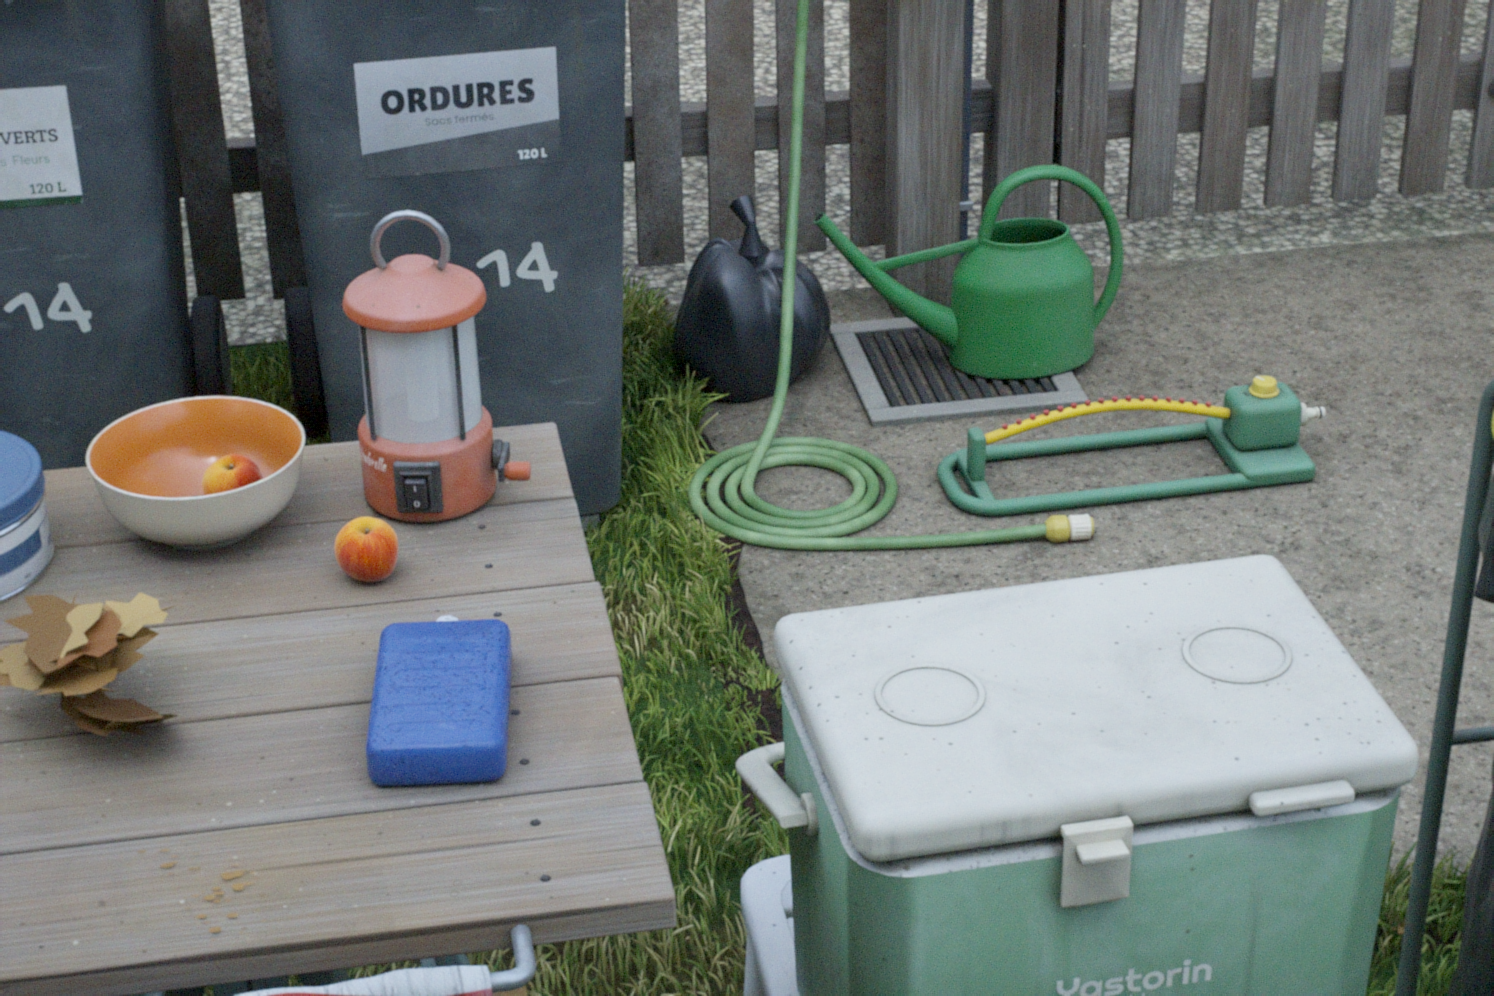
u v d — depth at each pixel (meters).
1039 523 3.627
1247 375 3.994
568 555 2.067
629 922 1.706
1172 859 1.951
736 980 2.809
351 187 3.299
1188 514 3.642
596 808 1.785
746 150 4.146
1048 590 2.141
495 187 3.337
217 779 1.819
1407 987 2.597
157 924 1.685
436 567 2.055
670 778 3.137
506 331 3.443
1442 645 3.352
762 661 3.334
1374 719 1.979
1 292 3.293
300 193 3.311
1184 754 1.944
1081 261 3.935
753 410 3.921
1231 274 4.300
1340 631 3.383
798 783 2.094
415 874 1.726
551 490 2.156
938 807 1.895
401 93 3.249
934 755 1.947
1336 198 4.346
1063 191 4.254
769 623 3.419
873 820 1.886
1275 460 3.706
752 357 3.891
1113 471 3.748
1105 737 1.964
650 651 3.377
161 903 1.704
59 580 2.046
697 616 3.382
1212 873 1.966
